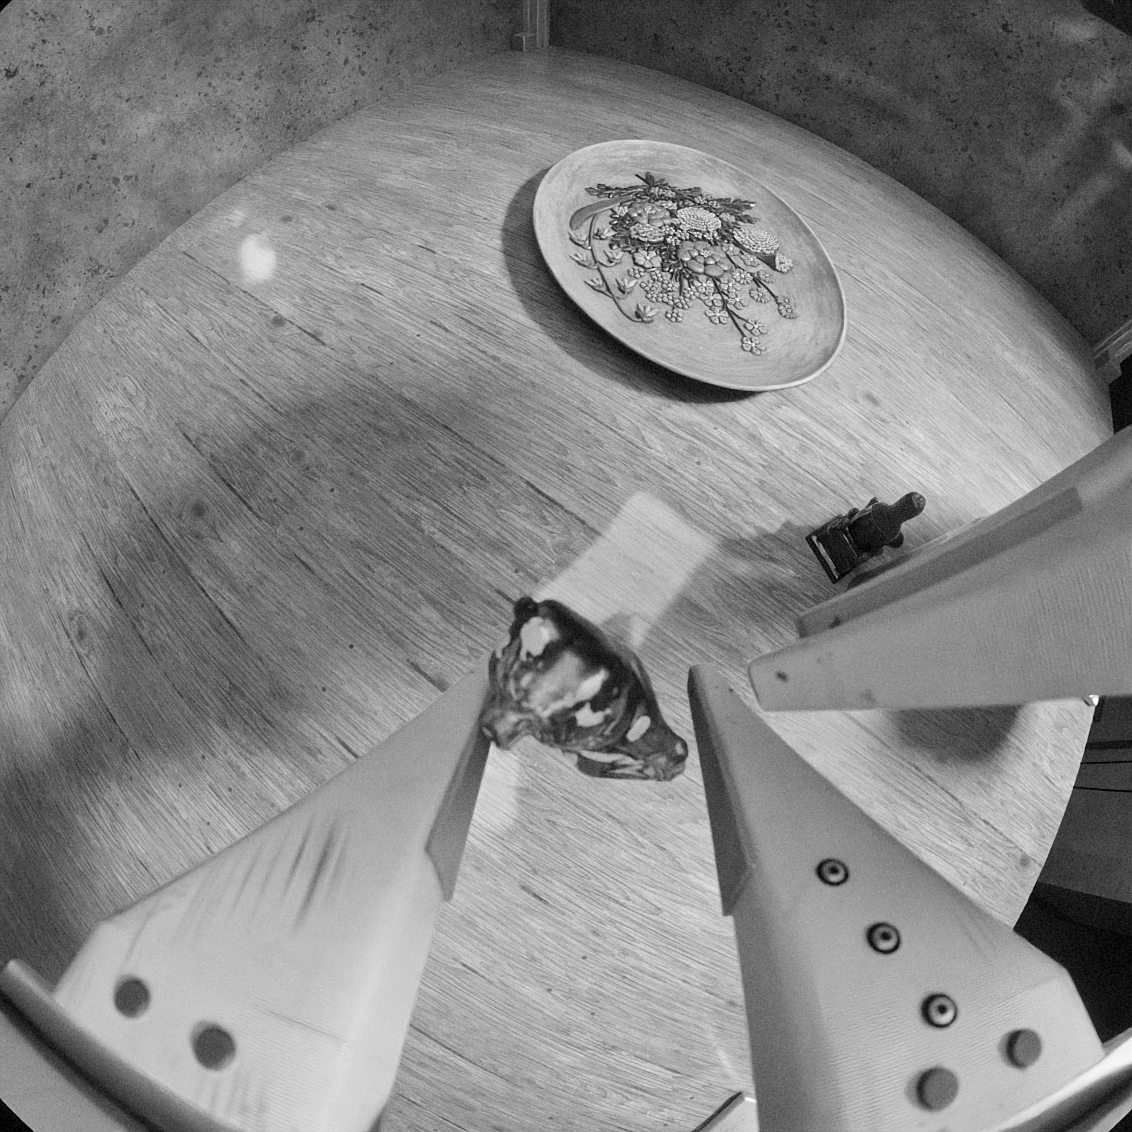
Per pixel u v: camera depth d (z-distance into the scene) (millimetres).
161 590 299
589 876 262
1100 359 446
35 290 301
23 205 219
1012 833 265
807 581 324
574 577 318
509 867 261
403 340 372
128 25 164
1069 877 676
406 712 287
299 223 427
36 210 239
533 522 328
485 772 279
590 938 248
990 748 288
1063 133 269
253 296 390
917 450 366
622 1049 220
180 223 438
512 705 65
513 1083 207
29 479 322
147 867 233
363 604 306
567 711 64
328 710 284
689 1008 232
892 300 427
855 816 51
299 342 371
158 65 239
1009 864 256
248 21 278
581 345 375
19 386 347
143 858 235
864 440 364
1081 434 402
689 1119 195
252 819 257
